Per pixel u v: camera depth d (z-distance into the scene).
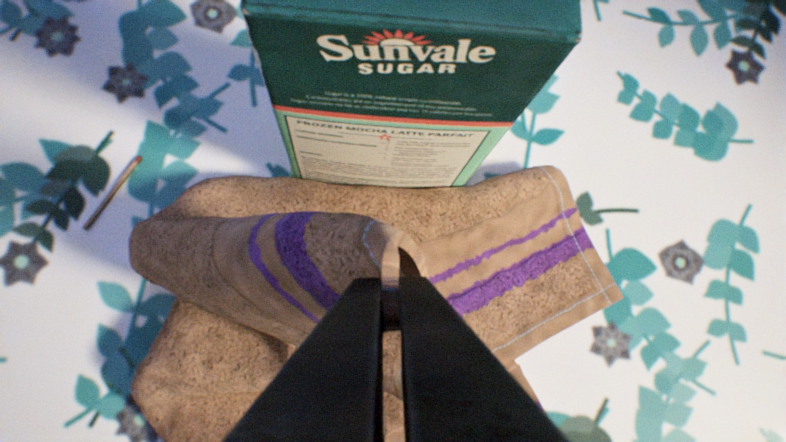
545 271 0.314
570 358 0.310
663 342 0.316
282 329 0.206
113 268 0.300
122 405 0.287
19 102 0.314
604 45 0.351
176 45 0.328
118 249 0.302
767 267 0.330
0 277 0.294
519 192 0.298
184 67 0.325
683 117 0.345
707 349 0.317
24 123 0.311
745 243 0.332
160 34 0.328
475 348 0.088
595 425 0.304
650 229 0.329
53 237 0.301
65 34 0.324
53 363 0.288
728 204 0.336
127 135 0.315
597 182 0.332
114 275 0.299
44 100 0.315
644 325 0.317
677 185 0.336
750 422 0.311
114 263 0.300
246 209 0.286
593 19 0.354
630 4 0.358
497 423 0.065
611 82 0.346
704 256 0.328
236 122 0.321
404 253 0.178
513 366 0.299
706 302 0.323
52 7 0.326
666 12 0.359
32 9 0.325
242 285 0.191
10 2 0.325
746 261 0.330
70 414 0.284
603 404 0.307
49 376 0.287
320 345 0.092
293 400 0.072
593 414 0.305
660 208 0.332
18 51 0.319
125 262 0.301
